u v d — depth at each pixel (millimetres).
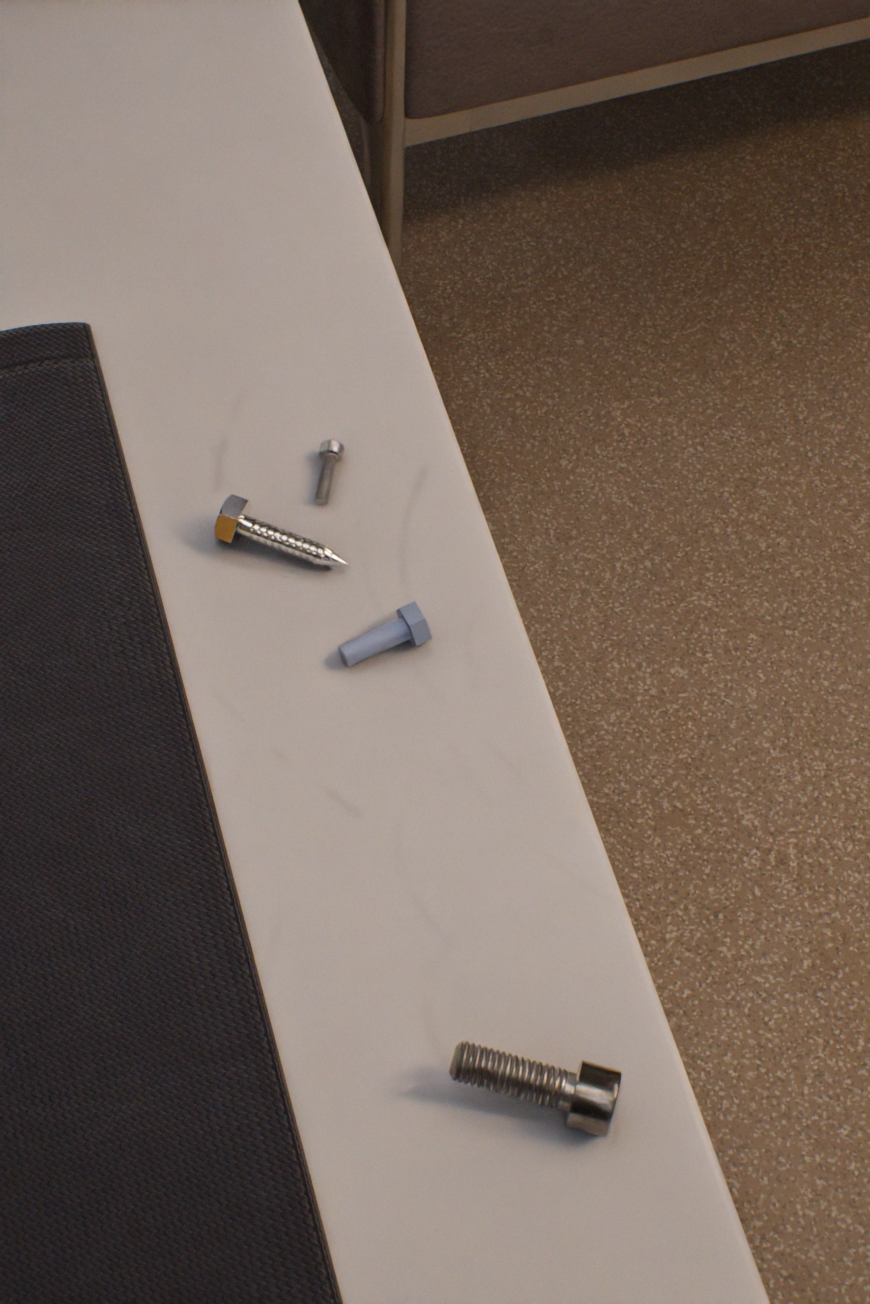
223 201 756
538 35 1469
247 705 646
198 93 784
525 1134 577
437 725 644
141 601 661
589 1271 557
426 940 606
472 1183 569
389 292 735
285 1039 589
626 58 1514
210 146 770
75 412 698
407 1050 589
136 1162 565
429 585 671
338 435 702
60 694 641
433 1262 558
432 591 670
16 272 736
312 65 793
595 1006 597
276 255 743
